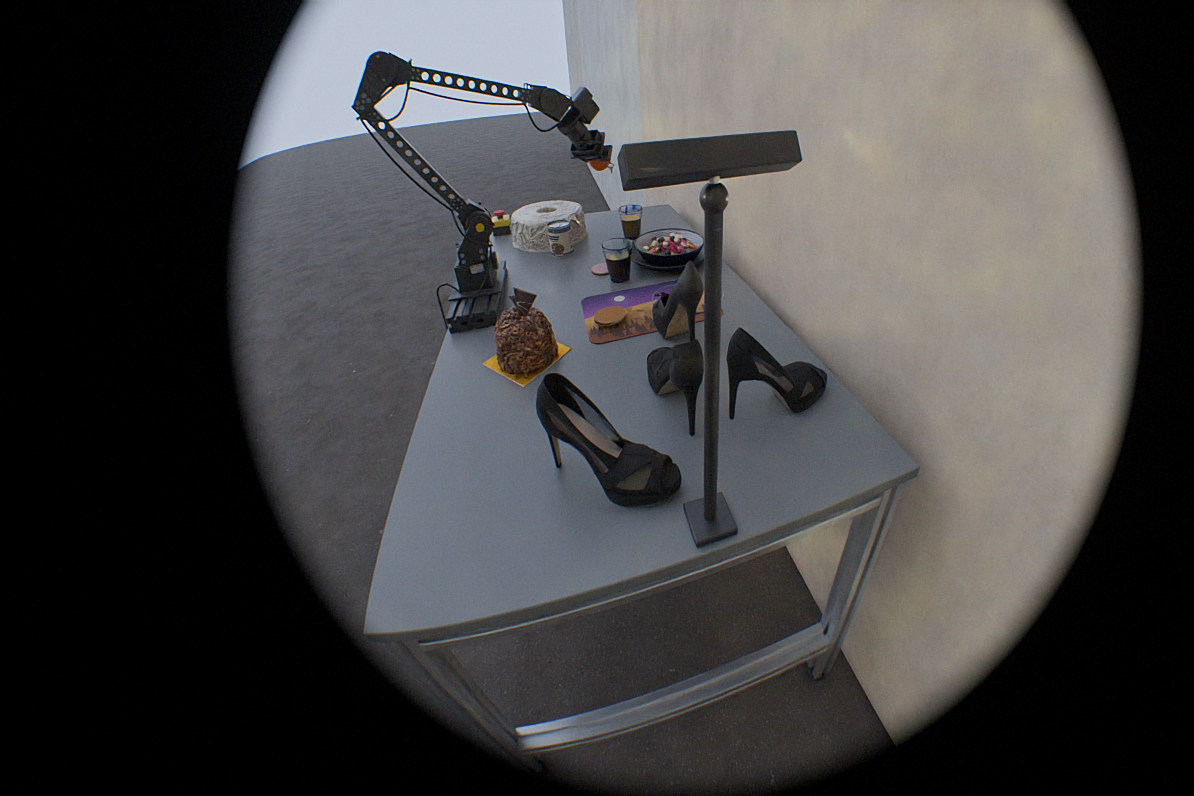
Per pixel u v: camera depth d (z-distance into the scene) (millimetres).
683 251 1265
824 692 905
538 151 8229
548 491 591
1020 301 475
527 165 6944
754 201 1155
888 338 722
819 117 822
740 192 1235
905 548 729
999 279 501
